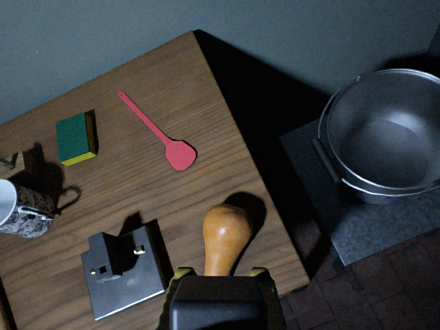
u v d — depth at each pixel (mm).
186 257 533
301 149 987
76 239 587
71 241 588
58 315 551
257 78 916
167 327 190
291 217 1390
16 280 589
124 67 684
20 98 695
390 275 1243
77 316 544
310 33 836
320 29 837
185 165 578
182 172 581
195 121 607
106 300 514
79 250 579
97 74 712
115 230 576
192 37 669
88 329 533
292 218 1387
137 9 617
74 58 659
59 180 634
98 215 592
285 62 899
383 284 1239
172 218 559
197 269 524
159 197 576
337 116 803
